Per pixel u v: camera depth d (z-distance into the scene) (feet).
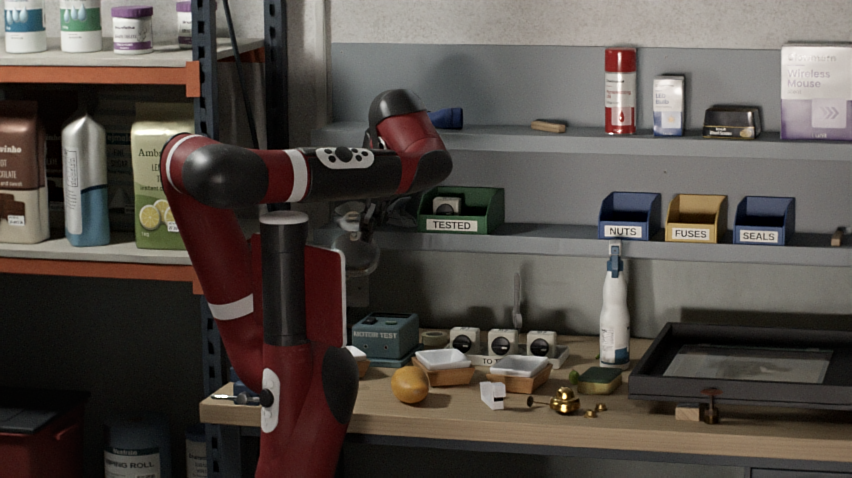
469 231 14.298
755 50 14.123
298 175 11.429
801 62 13.684
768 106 14.169
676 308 14.634
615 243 13.630
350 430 12.875
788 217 13.894
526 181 14.698
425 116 12.196
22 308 15.945
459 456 15.246
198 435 15.032
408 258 15.071
